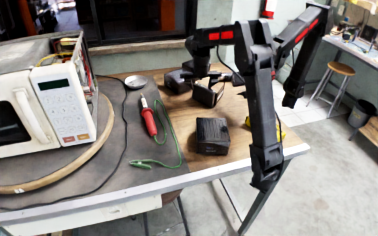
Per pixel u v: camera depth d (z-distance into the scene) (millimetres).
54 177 542
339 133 2124
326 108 2481
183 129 770
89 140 607
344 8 2262
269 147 506
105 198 542
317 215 1418
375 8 1677
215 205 1479
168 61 1141
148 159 634
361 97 2343
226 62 2707
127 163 636
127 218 1380
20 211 491
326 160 1828
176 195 858
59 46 694
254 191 1575
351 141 2032
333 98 2674
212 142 640
